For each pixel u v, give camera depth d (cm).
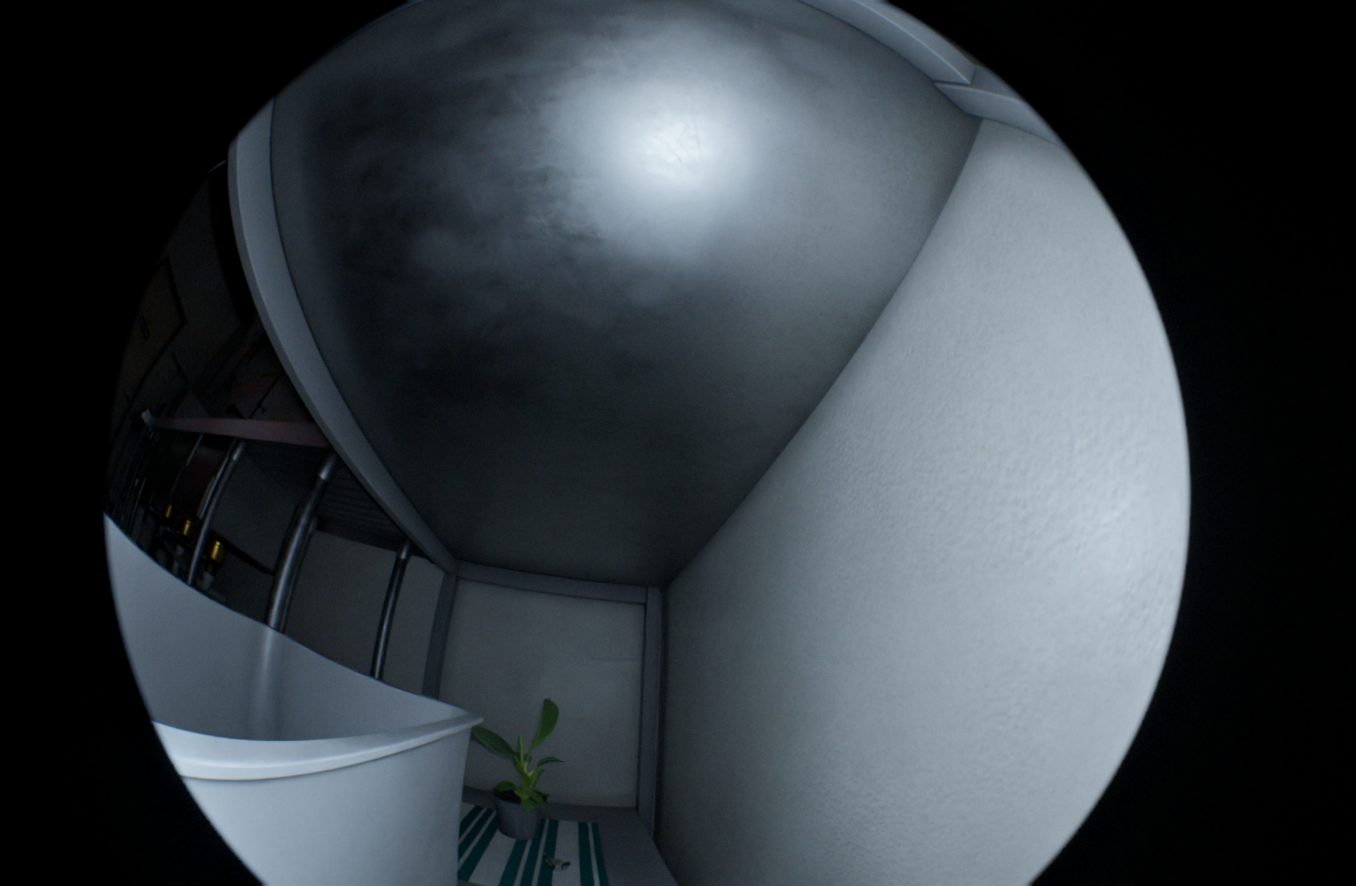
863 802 15.5
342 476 56.6
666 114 12.2
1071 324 5.3
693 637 67.4
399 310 24.6
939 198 12.0
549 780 67.4
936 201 12.4
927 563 18.3
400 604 82.7
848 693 22.9
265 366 114.6
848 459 29.2
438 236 19.0
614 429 40.7
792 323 26.7
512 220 19.1
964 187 9.3
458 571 87.1
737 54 7.0
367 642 73.1
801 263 21.5
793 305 25.1
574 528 65.1
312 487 42.4
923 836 8.3
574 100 11.0
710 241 21.0
